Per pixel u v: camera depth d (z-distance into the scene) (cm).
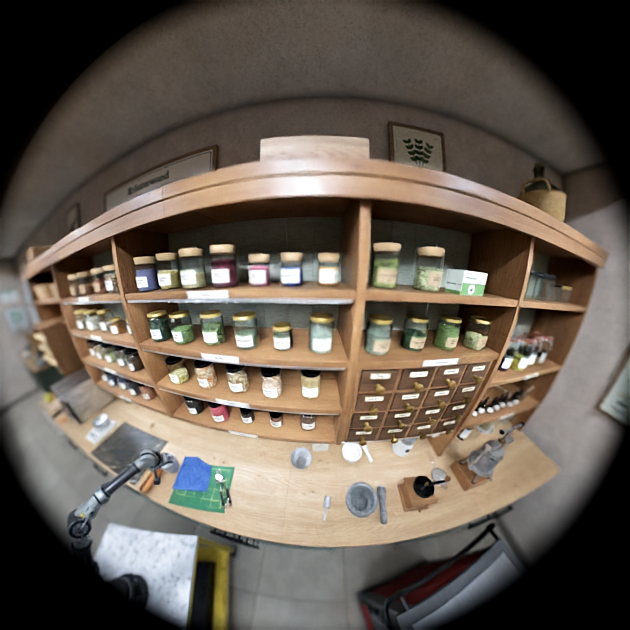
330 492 53.7
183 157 49.5
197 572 30.9
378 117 42.6
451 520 32.6
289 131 47.3
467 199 26.3
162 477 48.9
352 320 42.2
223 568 38.8
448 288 43.4
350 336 44.1
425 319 44.7
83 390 61.7
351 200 40.8
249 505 46.7
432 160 45.2
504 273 39.7
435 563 33.9
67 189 46.7
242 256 63.1
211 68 24.1
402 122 42.2
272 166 27.7
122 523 45.7
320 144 31.0
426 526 33.8
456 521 31.5
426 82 26.9
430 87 28.3
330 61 26.1
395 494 49.2
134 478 43.0
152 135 44.4
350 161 26.5
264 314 70.4
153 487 43.0
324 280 43.6
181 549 29.1
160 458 43.6
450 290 42.6
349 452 72.1
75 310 57.8
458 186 25.4
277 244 60.9
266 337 61.2
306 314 69.1
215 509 42.4
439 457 61.1
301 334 64.3
